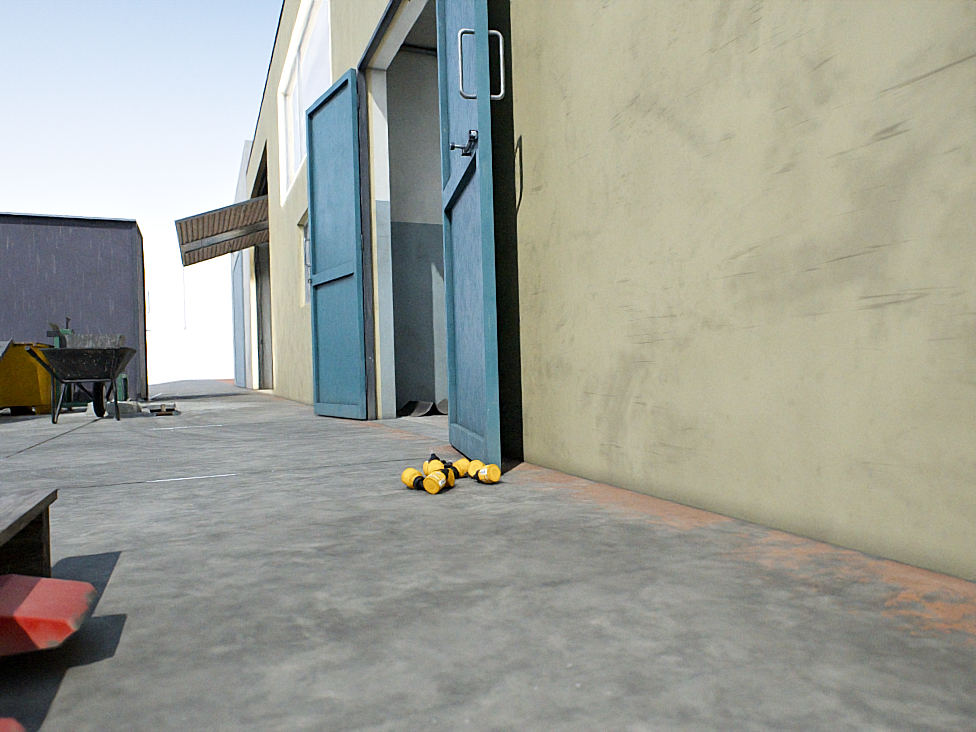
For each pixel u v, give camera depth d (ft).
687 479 5.003
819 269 3.890
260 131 36.931
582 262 6.291
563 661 2.426
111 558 4.003
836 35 3.747
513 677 2.313
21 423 17.288
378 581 3.414
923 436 3.354
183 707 2.171
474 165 7.199
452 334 9.214
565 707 2.099
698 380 4.864
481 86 6.594
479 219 6.654
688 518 4.587
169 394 42.441
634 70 5.471
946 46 3.201
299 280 24.384
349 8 15.284
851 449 3.729
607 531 4.296
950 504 3.241
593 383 6.171
